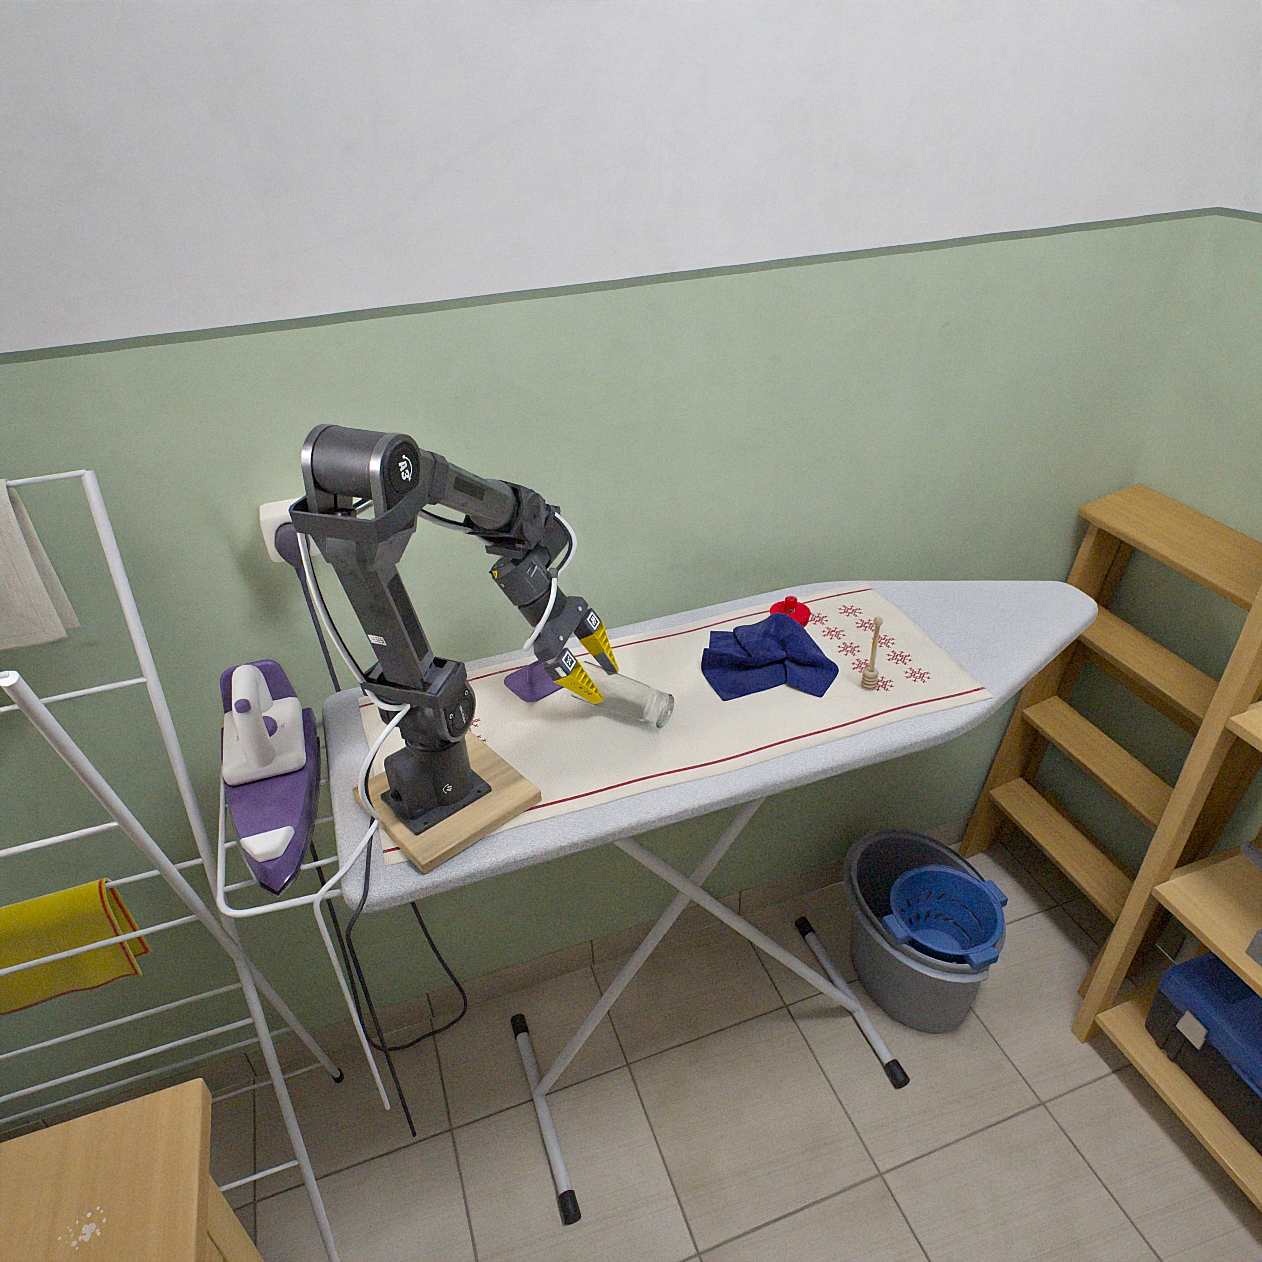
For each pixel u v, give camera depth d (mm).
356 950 1586
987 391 1415
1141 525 1523
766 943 1483
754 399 1277
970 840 2005
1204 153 1321
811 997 1770
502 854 956
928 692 1157
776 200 1136
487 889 1620
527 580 1054
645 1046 1694
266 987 1213
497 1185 1499
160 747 1242
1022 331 1377
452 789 977
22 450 991
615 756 1076
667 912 1459
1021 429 1481
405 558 1220
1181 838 1362
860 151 1140
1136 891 1450
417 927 1609
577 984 1809
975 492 1520
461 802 989
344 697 1193
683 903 1446
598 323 1140
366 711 1165
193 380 1013
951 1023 1677
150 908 1382
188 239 941
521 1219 1455
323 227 978
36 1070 1475
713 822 1740
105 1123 729
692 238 1125
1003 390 1425
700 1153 1530
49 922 1029
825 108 1097
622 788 1030
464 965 1708
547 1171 1514
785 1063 1657
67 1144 716
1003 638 1252
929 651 1231
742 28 1018
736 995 1777
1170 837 1359
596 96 1003
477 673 1225
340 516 747
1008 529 1595
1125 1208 1437
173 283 957
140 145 886
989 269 1298
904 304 1280
